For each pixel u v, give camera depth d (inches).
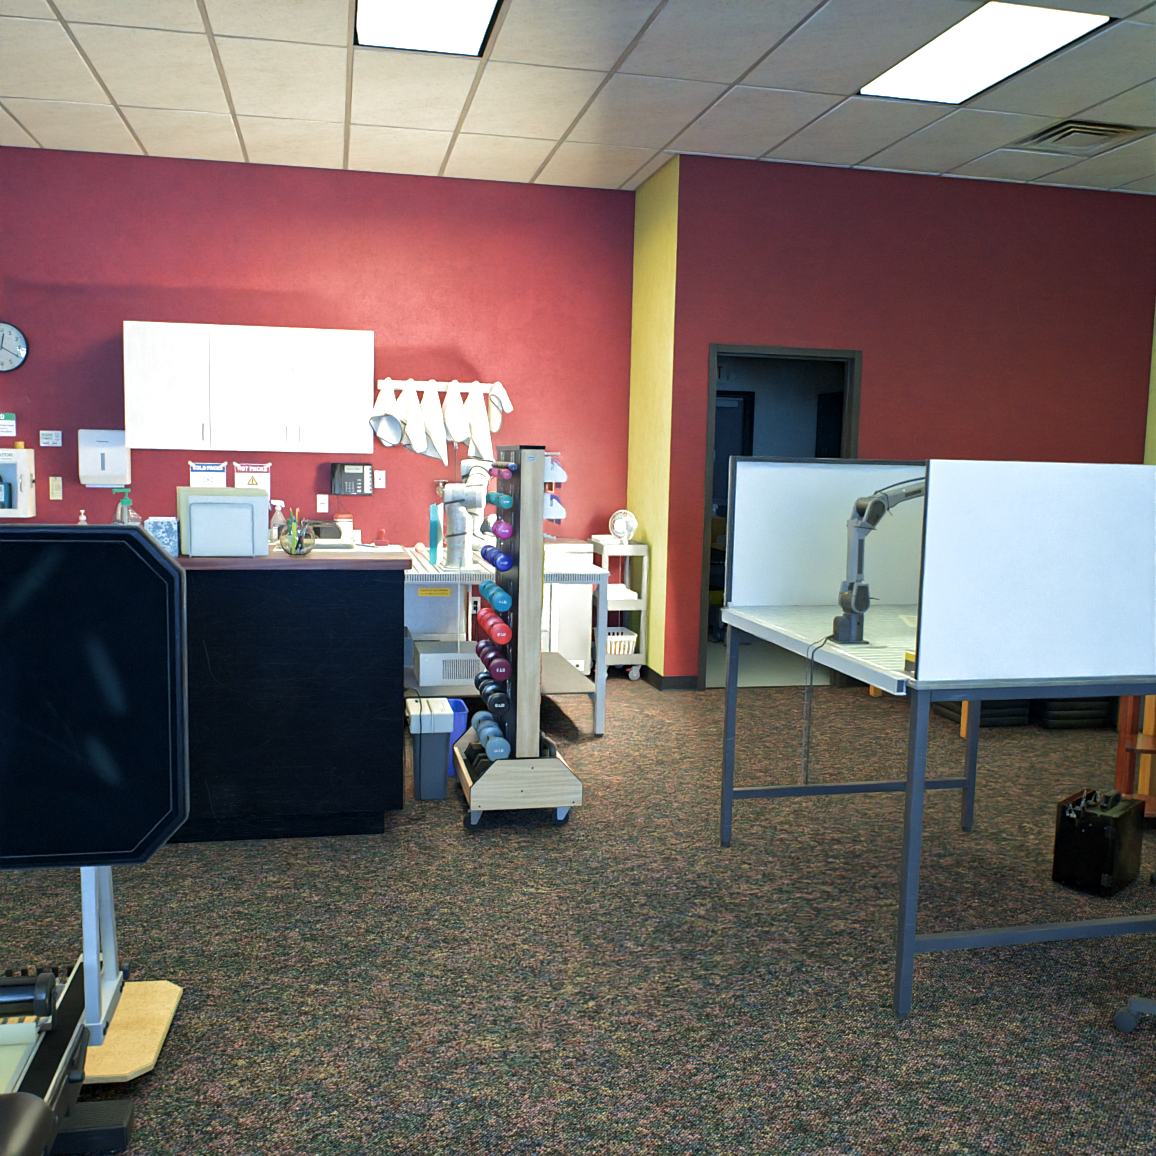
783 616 156.67
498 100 226.94
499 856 162.17
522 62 204.34
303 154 271.82
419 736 185.62
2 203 270.75
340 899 145.23
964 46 194.45
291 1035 111.13
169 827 80.21
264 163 281.18
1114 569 116.04
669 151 262.00
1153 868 162.83
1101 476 114.46
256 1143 93.59
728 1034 113.35
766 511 165.93
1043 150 254.00
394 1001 118.58
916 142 249.39
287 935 134.06
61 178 272.89
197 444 274.21
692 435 273.15
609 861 161.19
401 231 291.27
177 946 130.30
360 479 293.38
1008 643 114.19
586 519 310.27
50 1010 81.35
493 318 298.77
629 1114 99.10
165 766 79.66
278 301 286.79
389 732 168.17
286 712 164.62
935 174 276.75
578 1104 100.47
